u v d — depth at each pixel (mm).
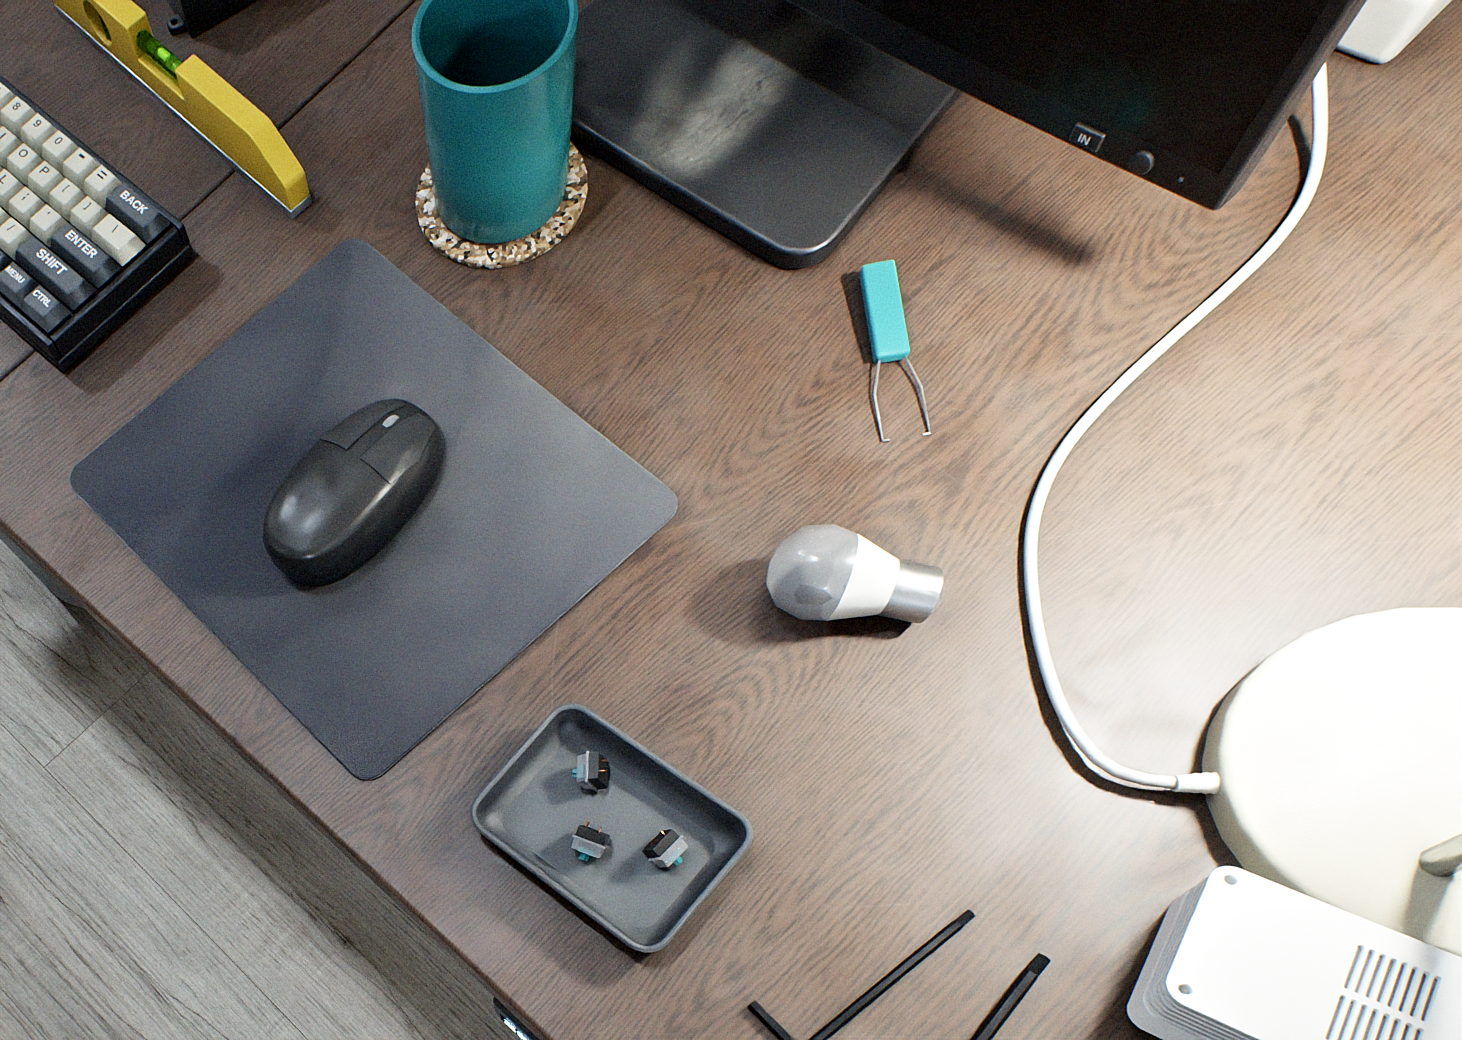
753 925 566
